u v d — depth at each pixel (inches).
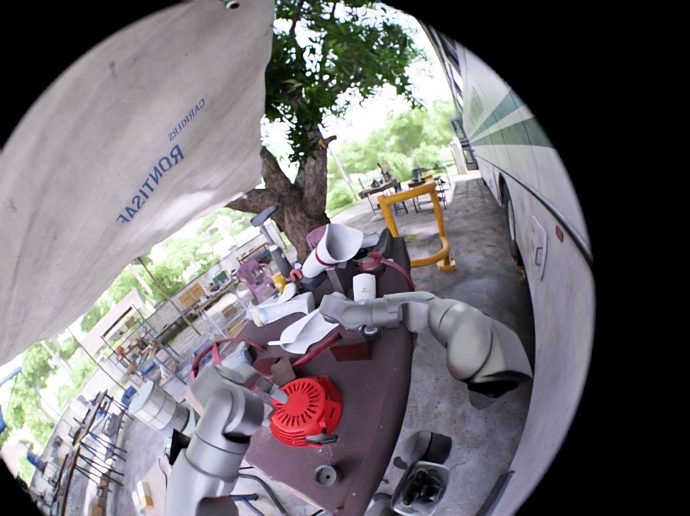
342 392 15.40
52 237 16.21
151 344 94.75
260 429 16.18
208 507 3.47
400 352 14.82
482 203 70.98
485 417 16.74
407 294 10.85
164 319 215.31
